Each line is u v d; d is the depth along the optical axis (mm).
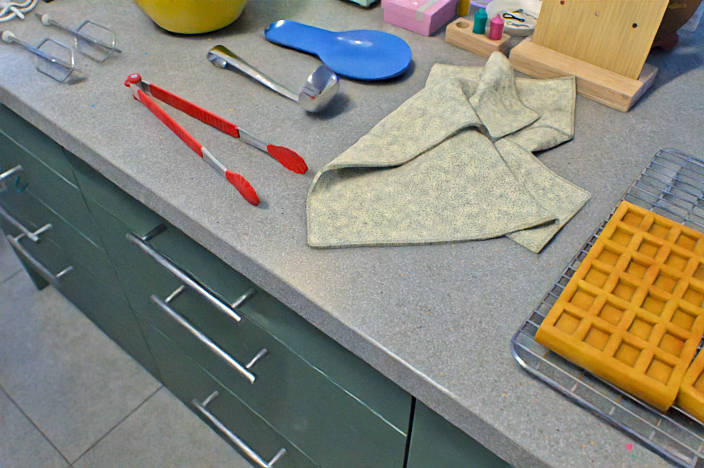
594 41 756
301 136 713
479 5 921
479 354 513
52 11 922
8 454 1402
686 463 432
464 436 575
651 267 525
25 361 1568
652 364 466
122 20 902
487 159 634
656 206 606
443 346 518
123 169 676
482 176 629
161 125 729
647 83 754
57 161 918
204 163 682
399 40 810
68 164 892
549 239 591
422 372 501
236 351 876
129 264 980
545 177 653
